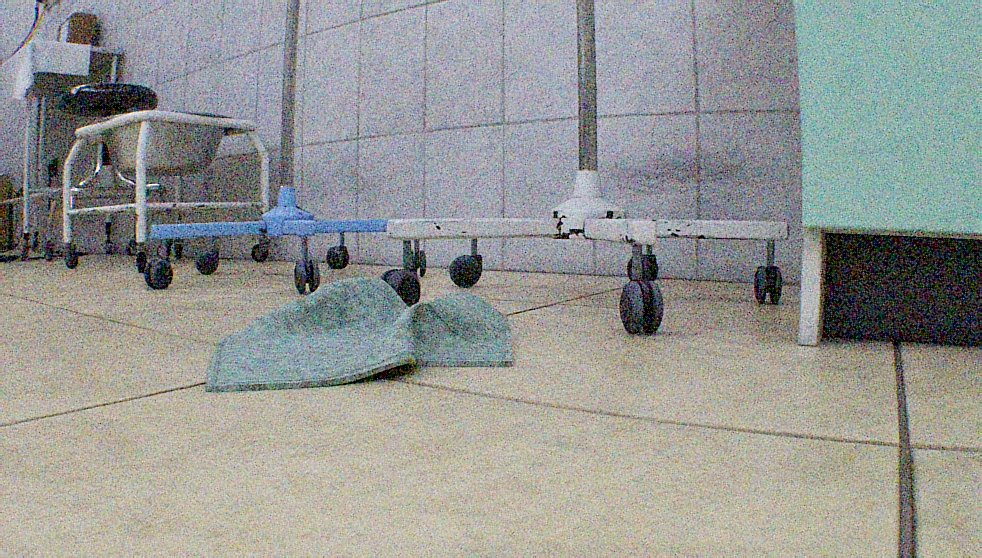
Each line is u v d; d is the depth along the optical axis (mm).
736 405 383
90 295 932
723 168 1139
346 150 1597
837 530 211
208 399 388
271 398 398
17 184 3003
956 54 443
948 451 273
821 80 510
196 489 250
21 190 2939
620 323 701
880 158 490
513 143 1355
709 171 1153
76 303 832
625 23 1207
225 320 709
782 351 536
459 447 320
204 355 519
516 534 226
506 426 354
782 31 1055
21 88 1817
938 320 536
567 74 1279
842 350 530
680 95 1167
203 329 646
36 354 486
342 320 625
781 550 202
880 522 212
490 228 816
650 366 494
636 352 547
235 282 1151
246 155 1809
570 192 1299
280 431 335
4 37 3215
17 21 3058
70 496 225
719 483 266
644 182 1219
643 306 613
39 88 2512
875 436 308
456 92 1417
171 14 2016
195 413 357
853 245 576
